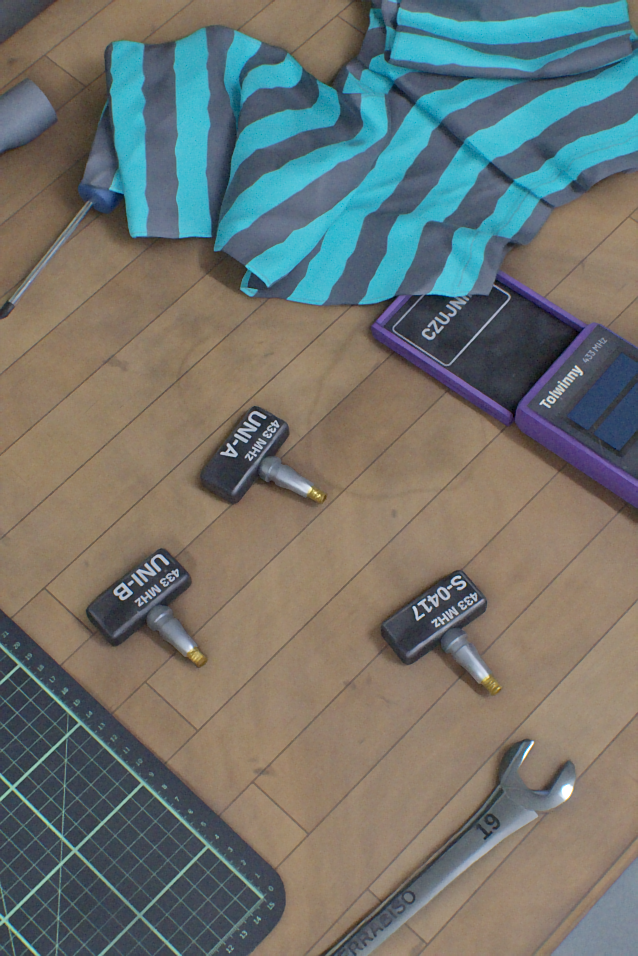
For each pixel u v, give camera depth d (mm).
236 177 1049
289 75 1107
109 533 972
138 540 968
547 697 911
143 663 934
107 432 1002
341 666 926
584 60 1071
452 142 1079
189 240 1062
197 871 876
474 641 929
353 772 899
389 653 928
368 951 849
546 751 898
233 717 916
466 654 910
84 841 887
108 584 957
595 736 900
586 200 1058
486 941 854
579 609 934
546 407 960
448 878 864
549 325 1011
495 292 1024
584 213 1054
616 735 900
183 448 994
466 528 960
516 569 947
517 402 988
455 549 954
